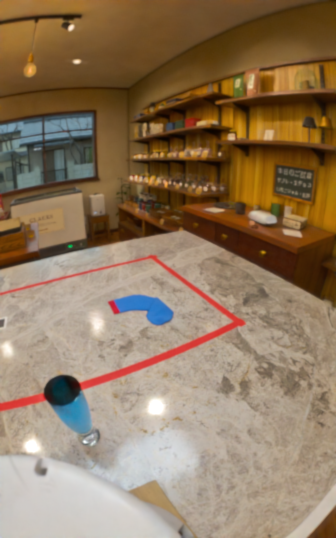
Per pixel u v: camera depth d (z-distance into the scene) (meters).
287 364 0.500
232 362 0.522
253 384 0.458
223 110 1.663
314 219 1.289
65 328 0.624
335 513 0.444
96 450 0.319
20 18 0.705
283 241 1.011
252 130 1.497
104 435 0.350
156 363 0.525
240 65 1.350
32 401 0.392
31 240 1.362
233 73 1.392
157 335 0.615
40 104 2.508
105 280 0.884
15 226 1.183
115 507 0.066
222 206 1.644
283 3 0.707
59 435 0.334
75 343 0.572
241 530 0.182
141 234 2.723
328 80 0.849
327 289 1.309
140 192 3.220
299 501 0.206
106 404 0.415
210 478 0.277
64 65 1.800
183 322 0.665
